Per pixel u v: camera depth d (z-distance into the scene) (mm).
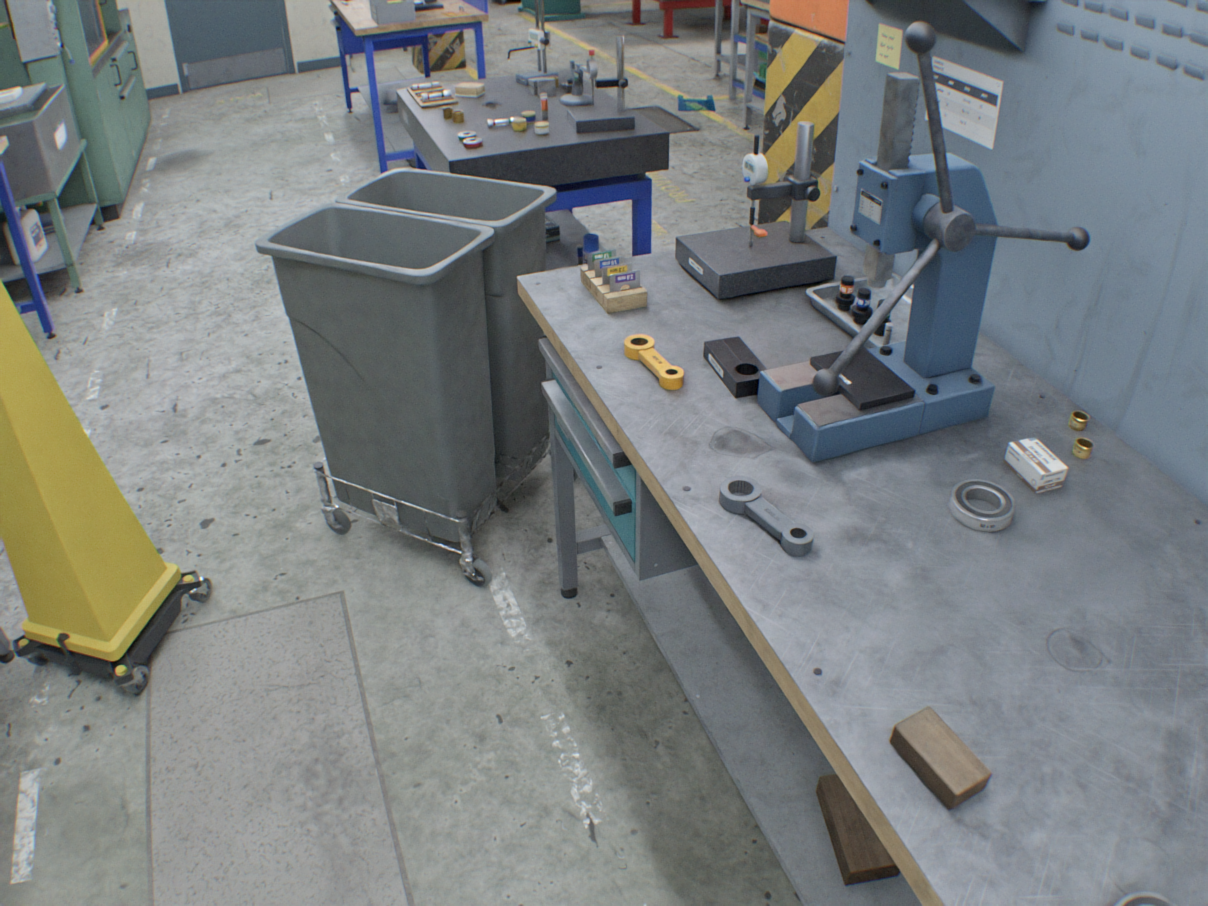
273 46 7315
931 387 1304
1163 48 1044
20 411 1683
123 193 4669
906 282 1134
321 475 2369
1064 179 1295
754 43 5247
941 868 763
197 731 1930
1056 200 1323
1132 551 1095
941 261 1221
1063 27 1200
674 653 1876
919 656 975
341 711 1983
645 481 1305
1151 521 1141
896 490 1218
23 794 1764
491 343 2217
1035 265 1406
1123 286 1234
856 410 1270
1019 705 909
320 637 2169
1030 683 932
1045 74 1269
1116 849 755
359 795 1801
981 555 1105
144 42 6896
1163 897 688
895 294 1140
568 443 1842
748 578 1089
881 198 1135
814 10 1926
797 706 963
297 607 2254
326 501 2420
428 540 2283
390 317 1906
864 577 1083
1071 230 1201
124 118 5011
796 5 1987
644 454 1302
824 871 1452
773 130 2239
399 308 1881
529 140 2572
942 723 863
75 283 3872
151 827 1719
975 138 1464
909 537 1139
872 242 1178
